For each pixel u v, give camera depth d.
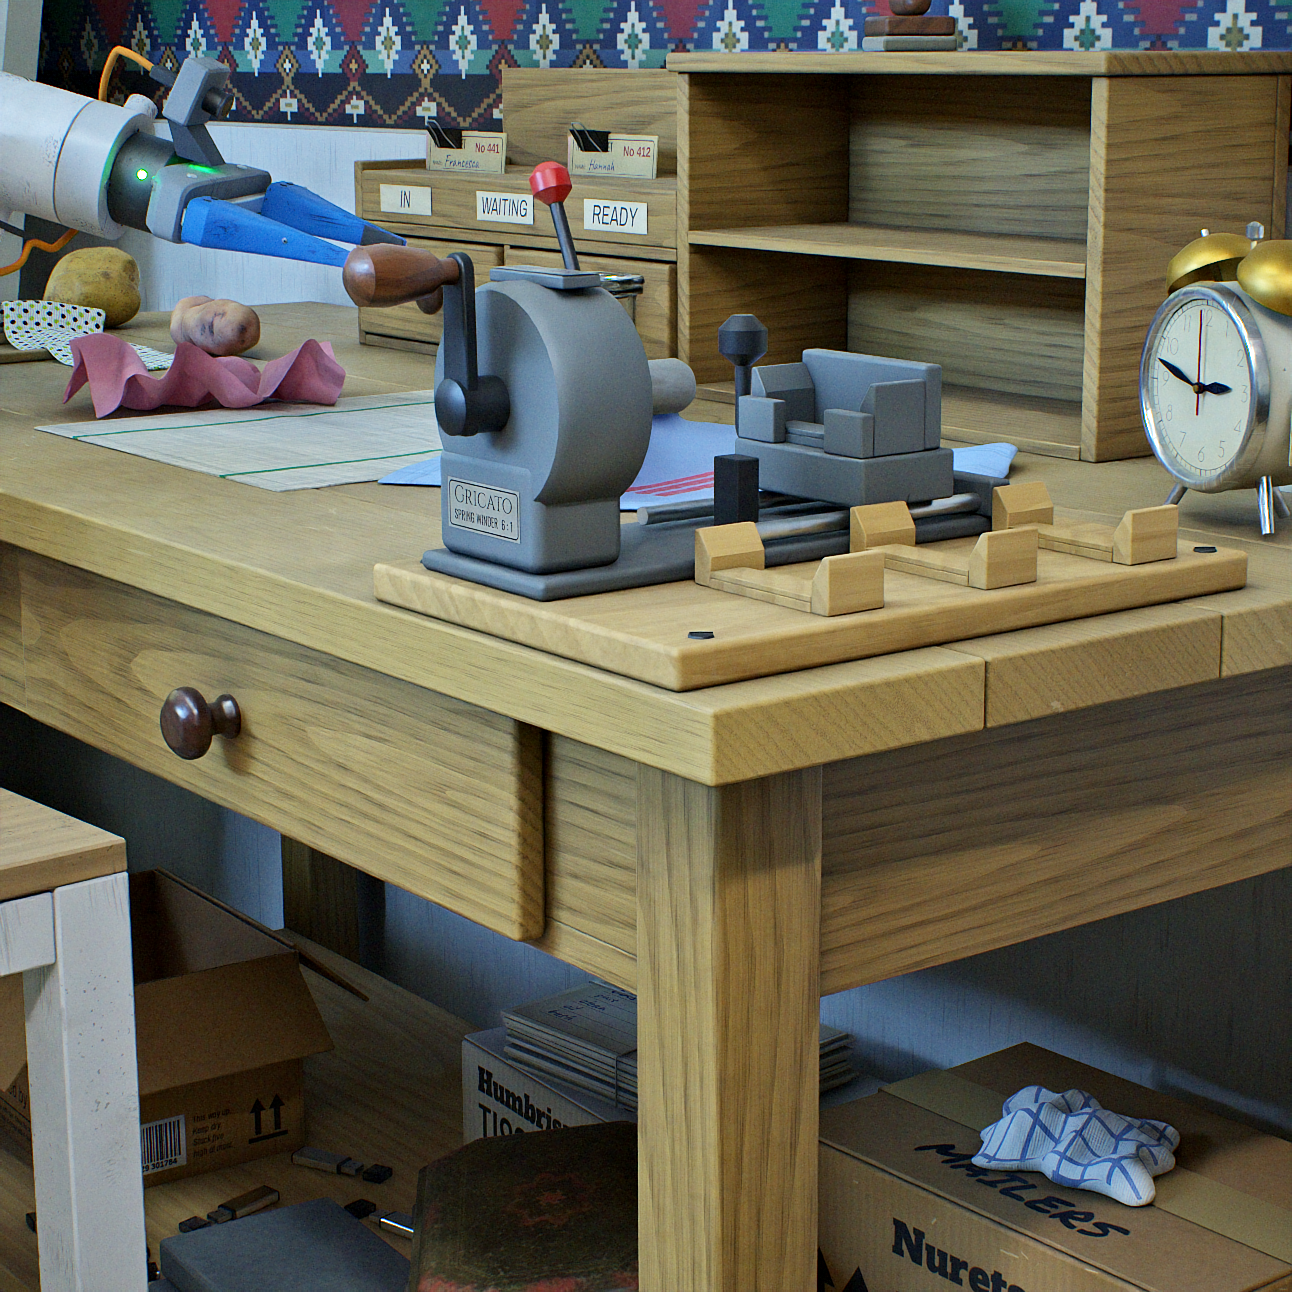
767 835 0.978
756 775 0.923
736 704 0.914
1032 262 1.450
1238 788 1.156
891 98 1.720
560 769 1.050
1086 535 1.100
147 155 1.513
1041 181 1.623
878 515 1.082
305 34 2.342
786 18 1.825
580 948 1.056
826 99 1.739
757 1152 1.003
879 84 1.727
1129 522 1.066
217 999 1.851
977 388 1.687
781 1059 1.002
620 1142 1.507
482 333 1.017
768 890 0.983
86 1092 1.222
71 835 1.219
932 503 1.120
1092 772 1.097
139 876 2.083
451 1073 2.072
